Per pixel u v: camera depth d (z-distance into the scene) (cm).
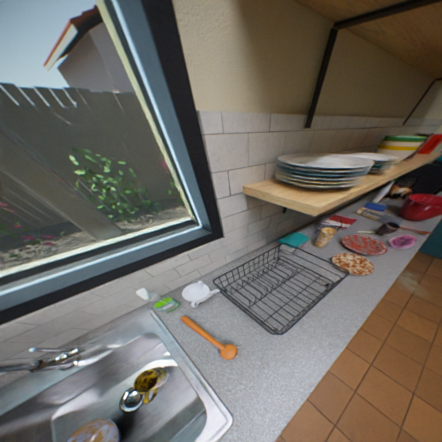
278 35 25.6
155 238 48.0
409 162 67.2
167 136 30.3
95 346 44.4
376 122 61.3
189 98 24.3
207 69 23.5
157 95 24.5
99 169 247.7
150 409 46.0
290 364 41.5
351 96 45.0
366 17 25.5
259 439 31.7
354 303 55.4
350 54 35.6
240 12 21.5
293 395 36.8
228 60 24.2
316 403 96.4
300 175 38.8
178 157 32.9
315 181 36.9
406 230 92.6
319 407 95.1
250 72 26.9
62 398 44.2
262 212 58.4
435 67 50.7
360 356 115.7
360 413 93.2
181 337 46.5
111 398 47.8
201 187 36.5
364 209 104.0
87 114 203.6
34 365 33.8
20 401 35.7
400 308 145.6
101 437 41.4
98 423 41.7
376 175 50.9
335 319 50.9
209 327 48.8
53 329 39.3
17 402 35.5
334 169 34.9
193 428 38.7
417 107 76.4
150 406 46.5
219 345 41.1
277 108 34.4
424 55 41.5
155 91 24.2
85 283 36.3
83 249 50.4
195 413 45.4
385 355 116.3
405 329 130.9
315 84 35.7
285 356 42.9
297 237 73.2
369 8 24.3
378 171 51.8
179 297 57.0
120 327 48.5
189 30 20.0
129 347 47.5
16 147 133.3
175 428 43.2
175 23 18.8
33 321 34.5
